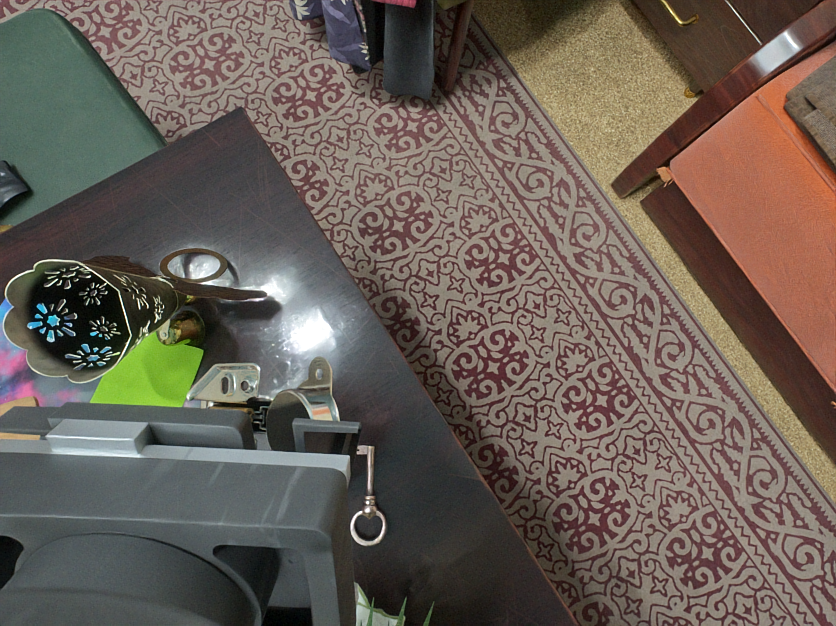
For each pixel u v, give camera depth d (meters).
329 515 0.106
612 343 1.030
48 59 0.618
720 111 0.725
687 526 0.980
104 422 0.123
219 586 0.107
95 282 0.308
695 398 1.022
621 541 0.968
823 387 0.902
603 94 1.128
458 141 1.082
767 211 0.746
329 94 1.081
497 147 1.085
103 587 0.094
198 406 0.391
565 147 1.095
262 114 1.065
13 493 0.108
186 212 0.416
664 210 1.004
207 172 0.423
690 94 1.126
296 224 0.420
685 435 1.009
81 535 0.104
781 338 0.922
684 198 0.935
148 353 0.395
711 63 0.983
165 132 1.046
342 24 0.822
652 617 0.949
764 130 0.678
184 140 0.426
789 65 0.665
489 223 1.056
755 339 0.985
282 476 0.114
